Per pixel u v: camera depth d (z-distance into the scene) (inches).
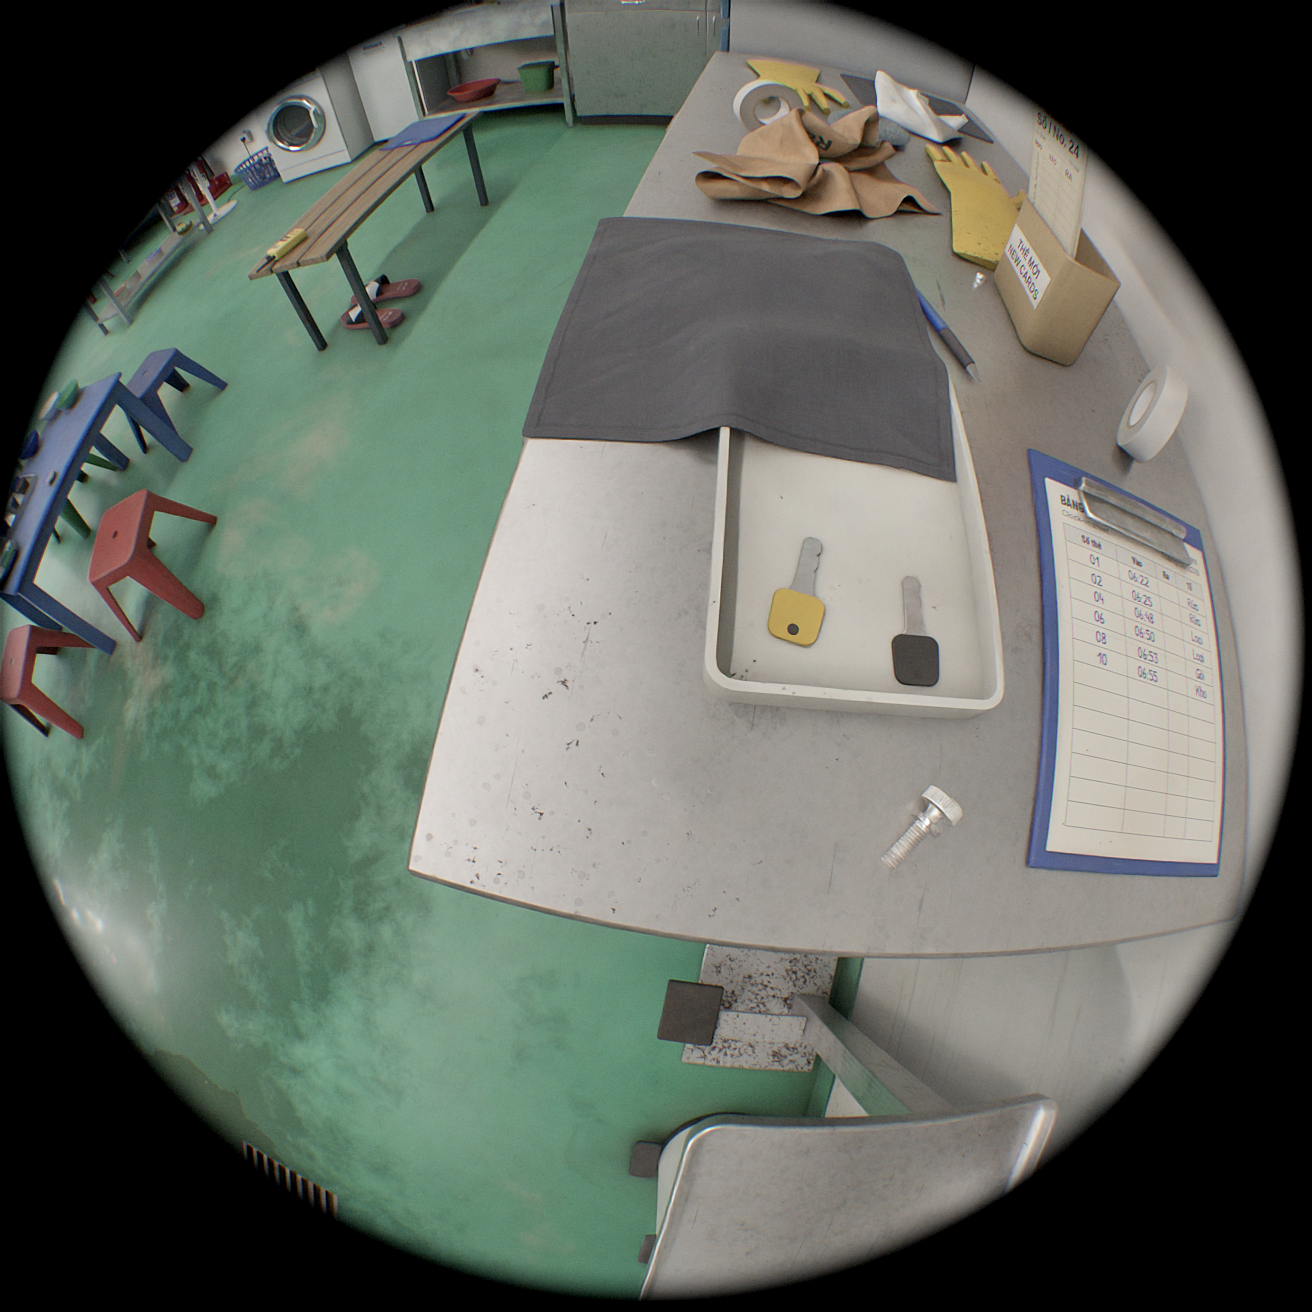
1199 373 10.14
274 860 39.88
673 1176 25.34
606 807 8.77
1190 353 10.38
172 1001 33.96
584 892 8.32
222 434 57.34
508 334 58.97
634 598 9.95
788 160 14.17
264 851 40.13
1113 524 9.79
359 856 40.22
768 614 9.61
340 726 43.96
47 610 36.16
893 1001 26.83
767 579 9.83
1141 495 10.65
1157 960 9.45
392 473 52.62
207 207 98.99
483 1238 27.33
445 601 47.52
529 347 57.93
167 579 43.53
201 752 43.18
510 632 9.81
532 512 10.62
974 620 9.46
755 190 14.02
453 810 8.79
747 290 12.15
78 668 46.77
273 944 37.22
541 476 10.90
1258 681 8.25
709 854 8.47
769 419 10.66
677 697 9.34
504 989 36.70
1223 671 8.93
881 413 10.95
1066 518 10.13
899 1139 8.53
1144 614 9.31
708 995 31.53
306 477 53.33
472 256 66.05
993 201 14.92
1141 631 9.18
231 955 36.51
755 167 14.09
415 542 49.67
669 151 16.45
